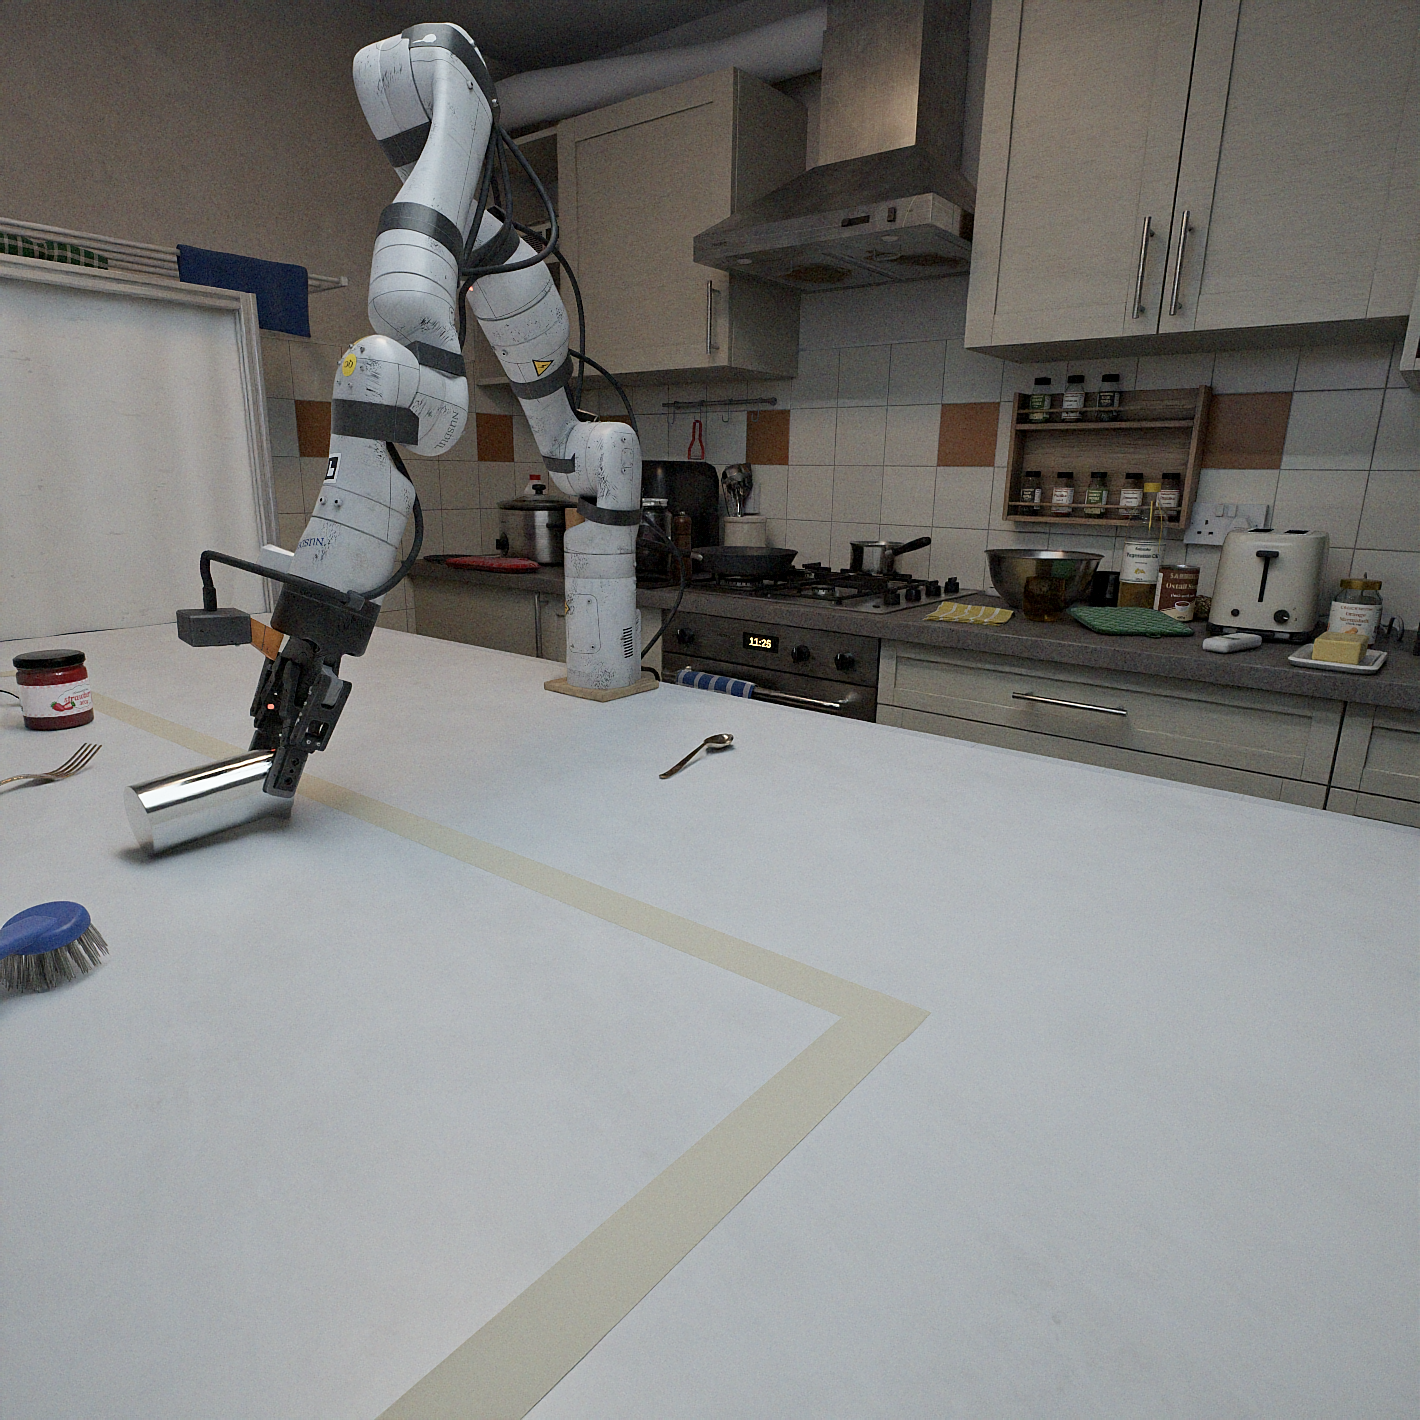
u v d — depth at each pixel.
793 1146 0.399
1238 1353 0.308
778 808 0.804
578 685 1.192
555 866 0.679
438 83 0.781
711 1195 0.372
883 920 0.604
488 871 0.668
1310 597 1.607
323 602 0.715
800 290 2.432
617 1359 0.303
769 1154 0.395
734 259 2.091
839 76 2.075
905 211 1.793
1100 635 1.696
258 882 0.645
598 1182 0.378
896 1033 0.482
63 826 0.739
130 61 2.093
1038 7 1.731
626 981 0.527
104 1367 0.297
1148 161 1.660
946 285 2.247
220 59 2.232
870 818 0.784
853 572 2.346
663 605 2.203
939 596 2.163
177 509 1.675
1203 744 1.547
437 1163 0.387
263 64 2.308
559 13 2.516
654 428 2.907
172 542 1.678
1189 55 1.592
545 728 1.041
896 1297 0.327
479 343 2.912
